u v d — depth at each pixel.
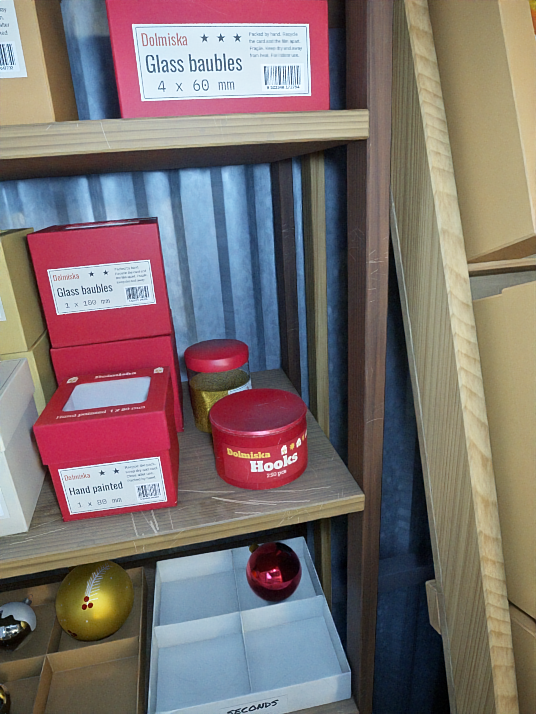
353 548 0.457
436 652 1.101
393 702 1.135
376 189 0.320
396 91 0.339
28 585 0.708
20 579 0.785
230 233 0.666
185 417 0.559
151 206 0.632
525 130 0.261
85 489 0.384
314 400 0.688
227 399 0.461
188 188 0.647
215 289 0.703
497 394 0.317
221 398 0.463
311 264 0.612
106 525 0.385
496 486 0.330
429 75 0.311
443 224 0.310
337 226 0.710
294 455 0.419
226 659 0.575
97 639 0.582
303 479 0.429
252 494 0.413
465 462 0.315
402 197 0.353
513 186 0.272
